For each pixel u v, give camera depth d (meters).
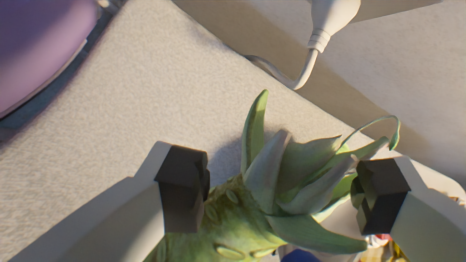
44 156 0.137
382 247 0.297
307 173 0.064
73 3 0.133
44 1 0.117
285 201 0.059
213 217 0.056
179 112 0.202
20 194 0.131
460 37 0.271
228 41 0.627
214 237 0.053
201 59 0.226
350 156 0.052
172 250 0.054
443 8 0.251
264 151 0.062
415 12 0.275
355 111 0.659
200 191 0.058
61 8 0.125
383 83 0.450
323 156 0.064
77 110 0.151
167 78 0.203
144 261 0.059
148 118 0.184
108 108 0.165
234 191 0.061
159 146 0.058
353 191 0.067
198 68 0.222
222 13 0.504
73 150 0.145
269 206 0.056
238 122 0.232
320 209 0.055
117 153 0.160
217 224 0.055
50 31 0.123
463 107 0.404
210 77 0.227
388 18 0.303
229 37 0.599
